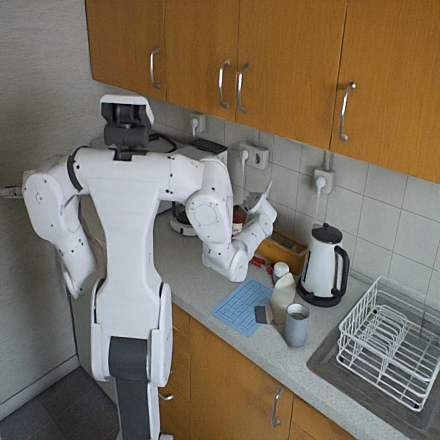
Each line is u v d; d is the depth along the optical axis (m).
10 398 2.226
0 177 1.895
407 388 1.196
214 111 1.571
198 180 1.034
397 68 1.078
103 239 1.883
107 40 1.929
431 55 1.016
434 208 1.410
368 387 1.229
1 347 2.119
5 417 2.228
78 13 1.981
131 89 1.898
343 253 1.426
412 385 1.240
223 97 1.522
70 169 1.027
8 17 1.751
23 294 2.138
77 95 2.086
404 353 1.350
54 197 1.039
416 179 1.427
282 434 1.401
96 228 1.965
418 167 1.105
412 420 1.138
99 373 1.158
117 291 1.110
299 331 1.323
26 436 2.139
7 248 2.008
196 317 1.507
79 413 2.263
